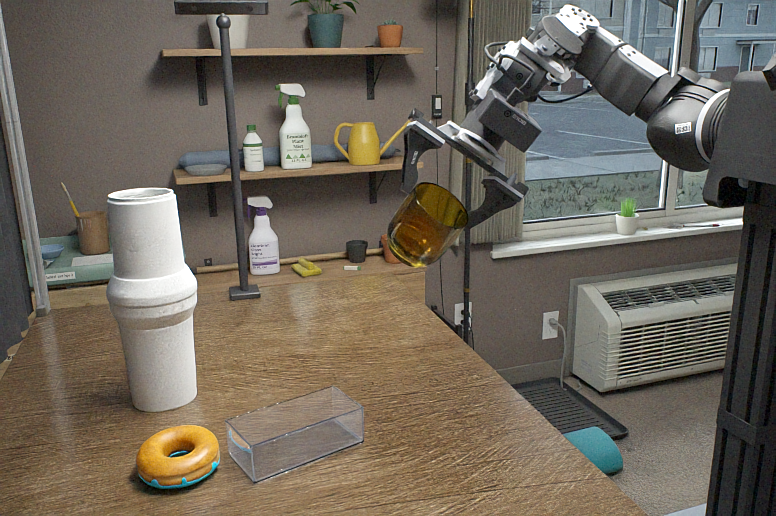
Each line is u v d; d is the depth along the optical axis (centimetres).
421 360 109.4
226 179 197.4
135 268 88.5
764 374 84.0
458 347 114.2
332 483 77.5
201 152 207.0
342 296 140.5
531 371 275.3
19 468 81.6
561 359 279.0
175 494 76.0
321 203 229.1
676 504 200.2
